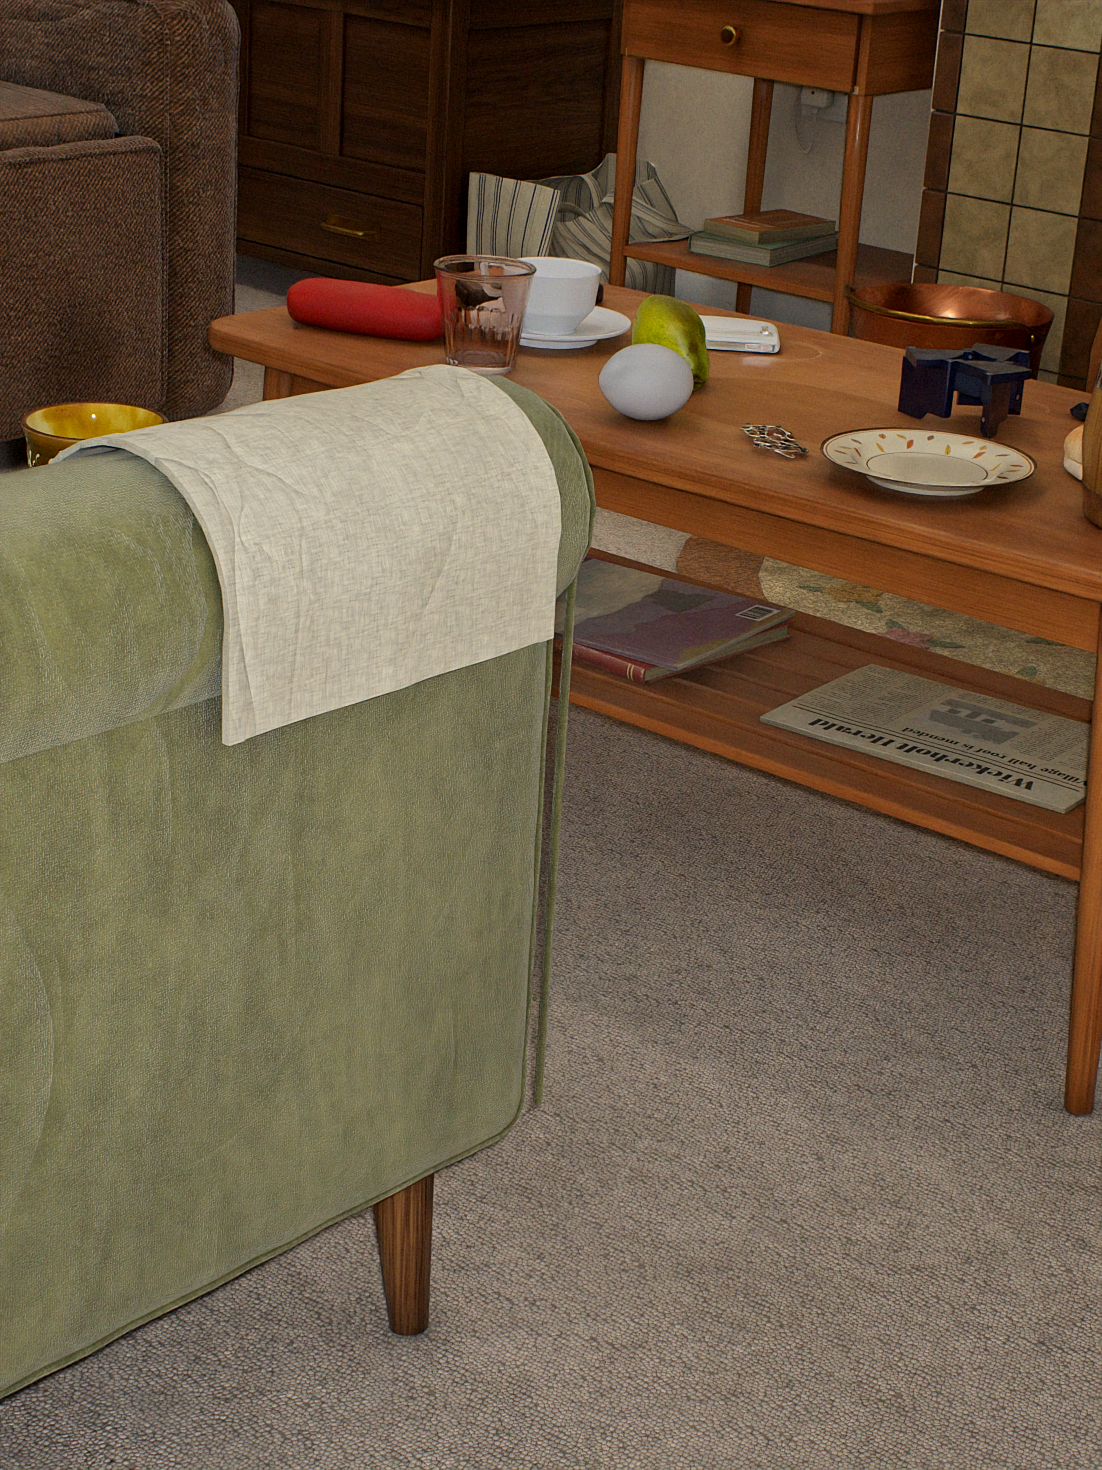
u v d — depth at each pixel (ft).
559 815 5.673
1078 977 6.929
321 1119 5.320
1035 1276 6.311
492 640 5.217
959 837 7.235
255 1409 5.666
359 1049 5.347
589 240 14.537
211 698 4.772
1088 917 6.866
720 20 13.194
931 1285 6.249
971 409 7.948
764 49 13.071
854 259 13.109
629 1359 5.908
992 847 7.174
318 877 5.108
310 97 14.644
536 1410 5.718
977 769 7.548
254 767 4.896
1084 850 6.844
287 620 4.775
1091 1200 6.642
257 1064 5.125
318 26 14.486
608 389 7.538
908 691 8.095
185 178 11.711
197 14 11.522
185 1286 5.168
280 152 14.852
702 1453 5.615
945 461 7.307
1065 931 8.064
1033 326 11.782
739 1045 7.278
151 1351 5.835
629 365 7.504
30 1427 5.568
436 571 5.041
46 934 4.618
